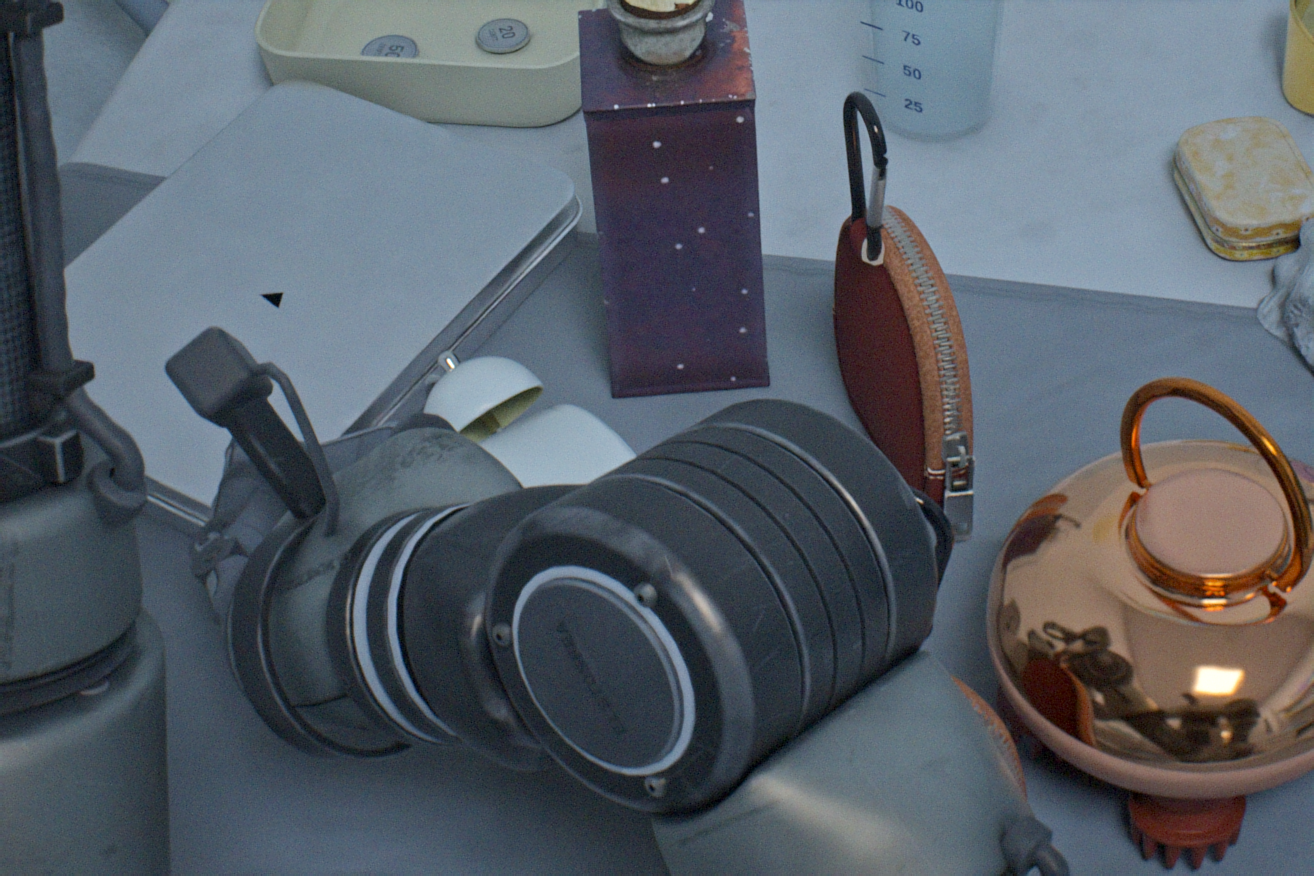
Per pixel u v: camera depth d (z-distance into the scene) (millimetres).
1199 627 631
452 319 826
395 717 574
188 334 823
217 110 965
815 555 512
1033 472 794
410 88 938
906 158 926
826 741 507
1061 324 850
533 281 868
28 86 466
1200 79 957
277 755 710
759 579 499
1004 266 876
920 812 499
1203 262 873
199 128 956
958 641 739
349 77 938
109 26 1251
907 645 536
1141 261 875
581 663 506
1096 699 631
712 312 809
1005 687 659
